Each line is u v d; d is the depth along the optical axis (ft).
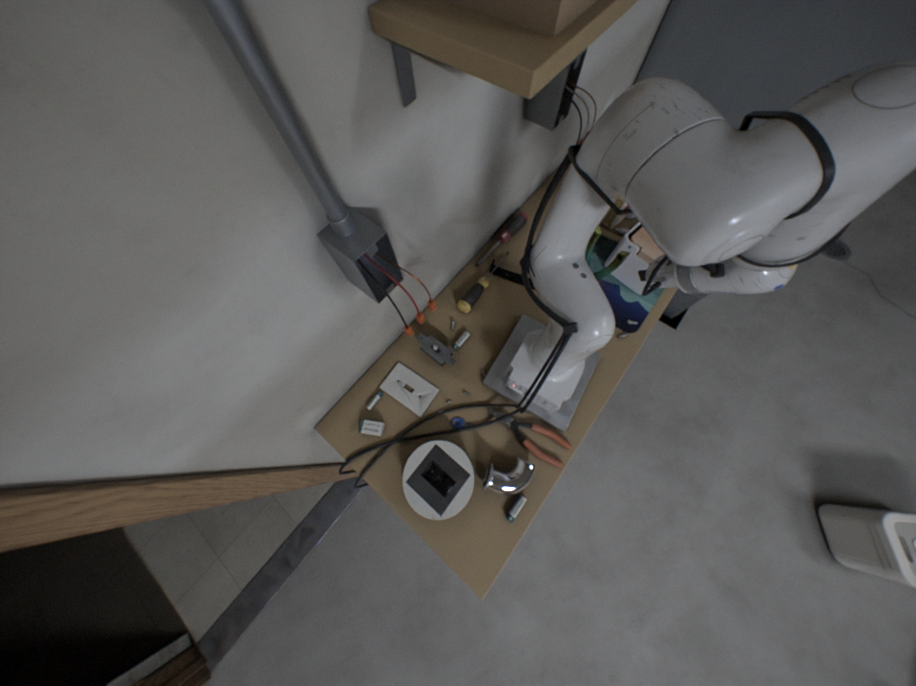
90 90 0.553
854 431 4.562
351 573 4.143
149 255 0.769
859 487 4.280
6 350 0.665
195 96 0.666
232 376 1.222
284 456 1.972
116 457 1.026
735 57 2.670
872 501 4.209
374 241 1.114
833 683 3.535
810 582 3.899
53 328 0.705
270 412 1.569
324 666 3.783
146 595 4.145
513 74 0.705
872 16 2.128
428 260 1.958
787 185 0.609
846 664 3.592
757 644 3.692
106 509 1.071
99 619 4.064
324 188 0.945
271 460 1.869
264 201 0.916
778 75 2.590
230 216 0.865
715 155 0.663
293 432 1.881
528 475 1.771
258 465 1.782
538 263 1.384
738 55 2.651
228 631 3.944
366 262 1.463
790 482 4.340
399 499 1.859
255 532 4.382
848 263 5.676
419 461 1.820
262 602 4.047
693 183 0.679
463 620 3.899
